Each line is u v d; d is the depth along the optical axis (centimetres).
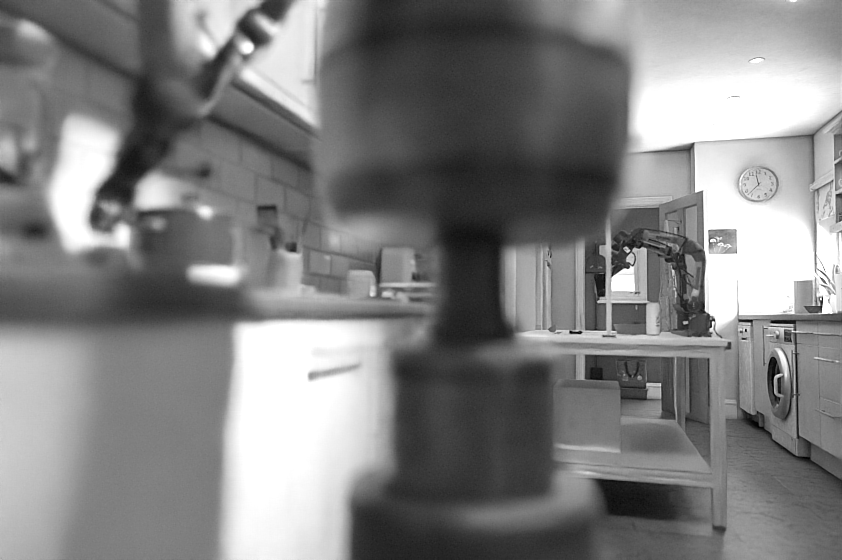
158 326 52.0
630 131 70.0
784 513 284.6
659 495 311.0
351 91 66.5
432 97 62.4
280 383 109.1
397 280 232.7
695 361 538.7
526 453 68.8
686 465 273.5
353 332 141.8
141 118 81.2
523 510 65.6
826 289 523.2
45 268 40.0
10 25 88.9
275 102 166.3
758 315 484.9
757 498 307.9
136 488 49.5
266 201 221.9
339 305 129.1
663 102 470.3
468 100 61.9
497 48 61.7
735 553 235.4
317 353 121.5
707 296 525.1
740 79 423.3
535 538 63.5
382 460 75.6
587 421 302.8
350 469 139.7
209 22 136.6
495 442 67.5
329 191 71.1
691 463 277.4
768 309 549.2
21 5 123.3
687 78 422.7
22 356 39.7
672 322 549.1
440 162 62.4
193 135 181.9
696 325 298.8
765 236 553.9
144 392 50.4
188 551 55.7
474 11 62.1
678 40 365.0
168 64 80.1
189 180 180.6
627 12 69.5
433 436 68.4
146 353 50.7
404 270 232.3
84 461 44.5
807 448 394.9
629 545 242.3
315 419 122.6
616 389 300.1
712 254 564.7
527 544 62.9
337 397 132.9
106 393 46.5
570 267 624.5
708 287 525.7
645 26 348.0
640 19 339.9
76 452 43.8
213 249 135.2
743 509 289.8
